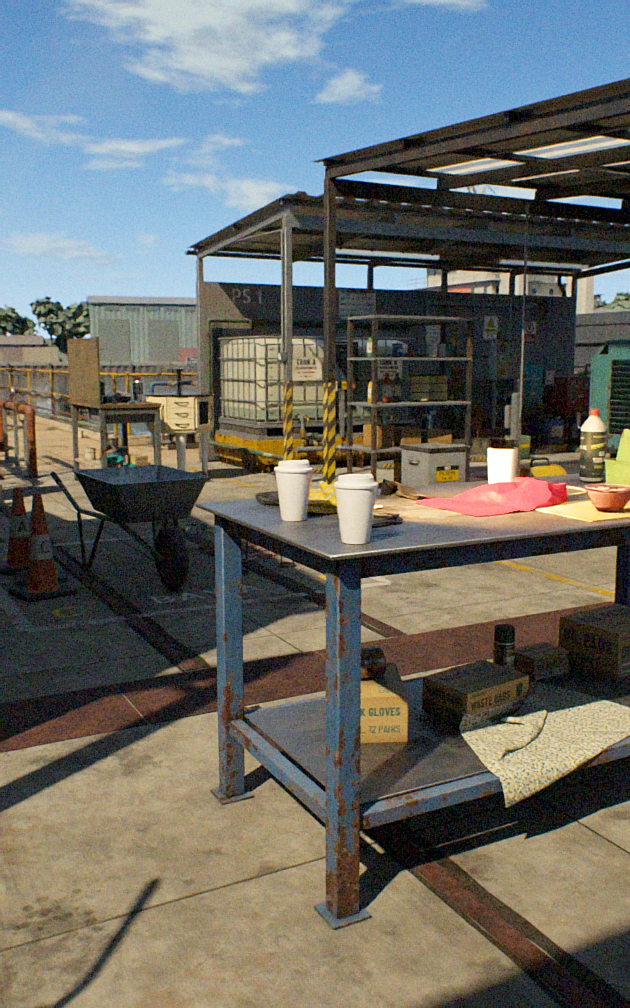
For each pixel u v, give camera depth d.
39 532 4.903
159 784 2.745
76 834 2.456
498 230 10.701
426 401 7.943
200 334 11.131
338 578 1.952
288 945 1.990
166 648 4.030
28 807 2.604
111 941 2.004
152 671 3.742
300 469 2.257
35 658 3.905
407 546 1.979
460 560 2.112
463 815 2.559
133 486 4.991
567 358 13.936
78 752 2.969
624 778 2.785
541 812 2.576
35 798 2.657
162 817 2.547
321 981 1.875
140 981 1.875
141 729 3.154
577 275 13.754
